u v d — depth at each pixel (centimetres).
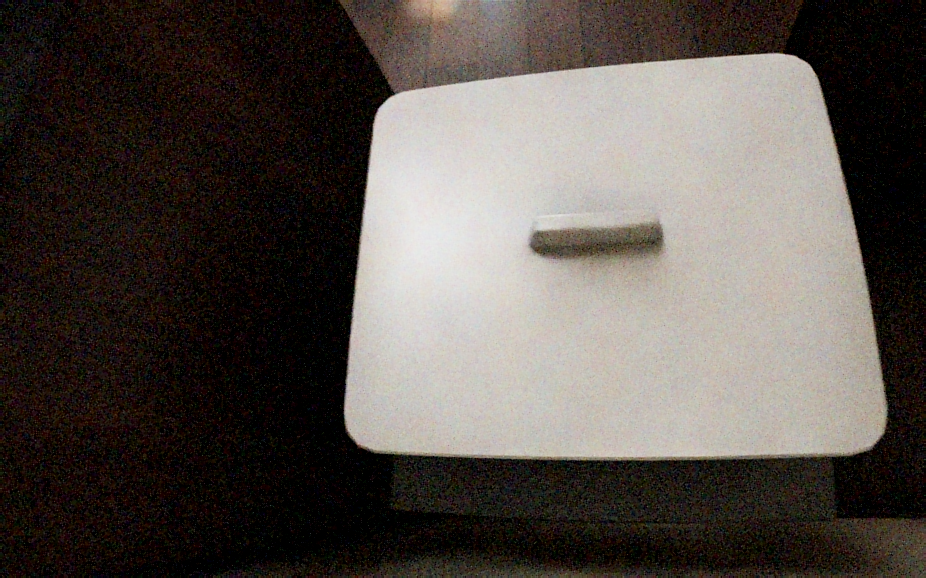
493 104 36.0
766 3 59.1
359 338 33.3
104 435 24.6
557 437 28.5
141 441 26.9
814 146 29.4
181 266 30.8
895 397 76.4
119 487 25.2
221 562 36.9
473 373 30.8
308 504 43.2
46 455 21.5
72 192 23.4
